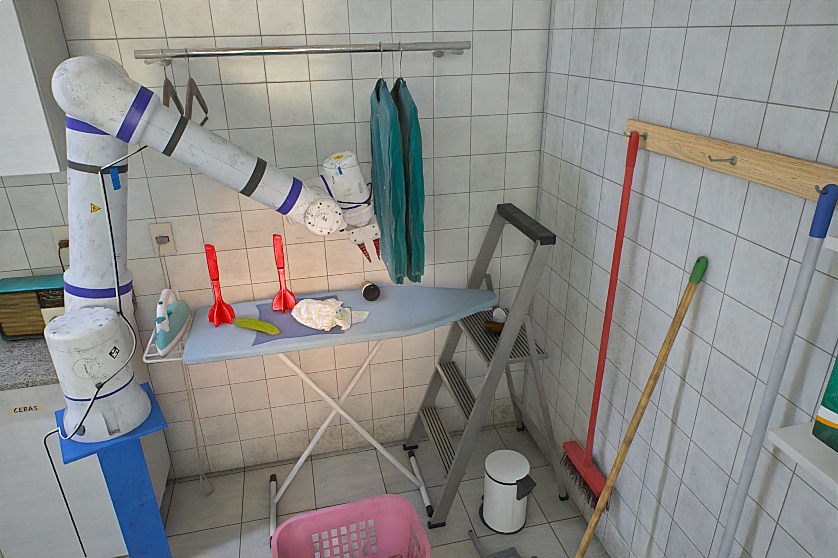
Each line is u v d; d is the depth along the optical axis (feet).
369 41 6.482
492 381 6.682
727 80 4.257
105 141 4.300
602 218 6.184
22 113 5.060
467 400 7.263
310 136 6.751
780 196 3.911
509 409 9.152
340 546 6.670
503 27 6.758
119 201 4.551
